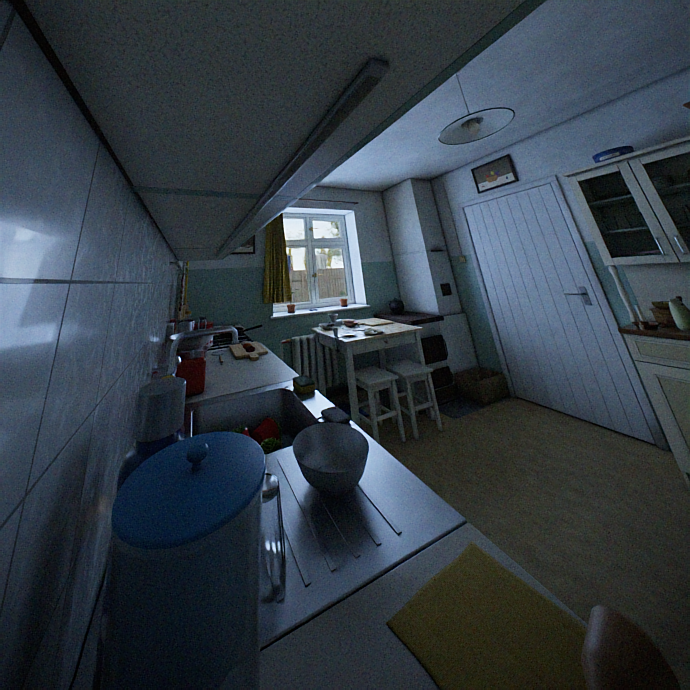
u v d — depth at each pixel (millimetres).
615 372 1970
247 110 241
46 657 230
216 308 2648
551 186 2400
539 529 1273
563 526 1280
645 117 1910
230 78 202
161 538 197
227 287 2751
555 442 1878
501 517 1345
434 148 2700
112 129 258
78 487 278
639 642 259
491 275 2833
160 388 379
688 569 1075
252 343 1742
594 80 1821
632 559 1123
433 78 219
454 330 2918
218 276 2752
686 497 1393
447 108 2038
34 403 186
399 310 3164
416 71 207
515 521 1320
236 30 164
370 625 328
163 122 252
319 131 271
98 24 155
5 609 169
